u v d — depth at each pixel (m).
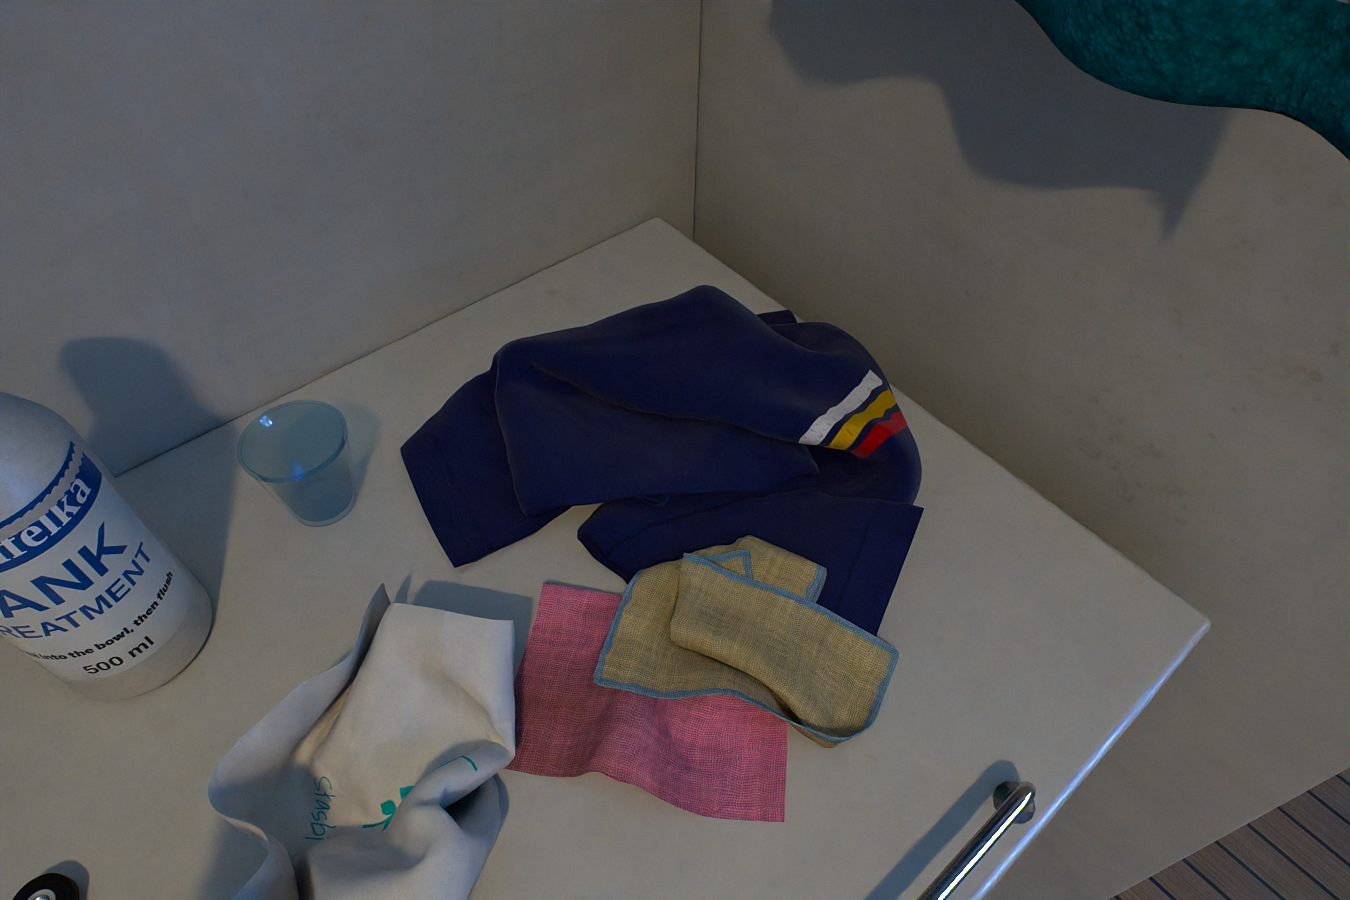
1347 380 0.366
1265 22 0.260
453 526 0.456
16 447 0.299
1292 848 1.115
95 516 0.330
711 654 0.391
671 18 0.552
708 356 0.485
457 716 0.370
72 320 0.417
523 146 0.536
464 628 0.359
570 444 0.471
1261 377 0.395
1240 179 0.360
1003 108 0.430
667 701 0.389
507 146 0.528
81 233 0.396
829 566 0.421
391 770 0.359
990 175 0.456
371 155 0.471
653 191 0.641
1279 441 0.403
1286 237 0.357
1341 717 0.451
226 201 0.432
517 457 0.463
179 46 0.376
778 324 0.560
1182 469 0.453
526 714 0.392
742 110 0.585
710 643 0.391
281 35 0.402
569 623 0.422
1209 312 0.399
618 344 0.500
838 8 0.479
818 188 0.565
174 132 0.396
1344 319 0.355
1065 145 0.414
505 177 0.542
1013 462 0.550
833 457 0.483
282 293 0.486
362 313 0.532
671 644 0.404
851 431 0.449
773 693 0.390
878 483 0.454
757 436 0.475
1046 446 0.521
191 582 0.402
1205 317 0.402
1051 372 0.490
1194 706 0.531
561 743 0.383
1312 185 0.340
